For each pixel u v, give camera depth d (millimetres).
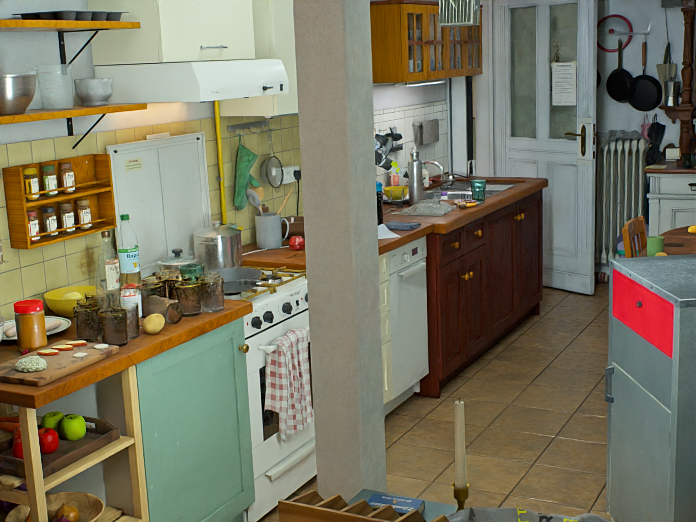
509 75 7318
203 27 3662
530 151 7270
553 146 7103
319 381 2161
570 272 7170
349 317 2092
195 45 3625
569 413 4832
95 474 3185
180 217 4072
